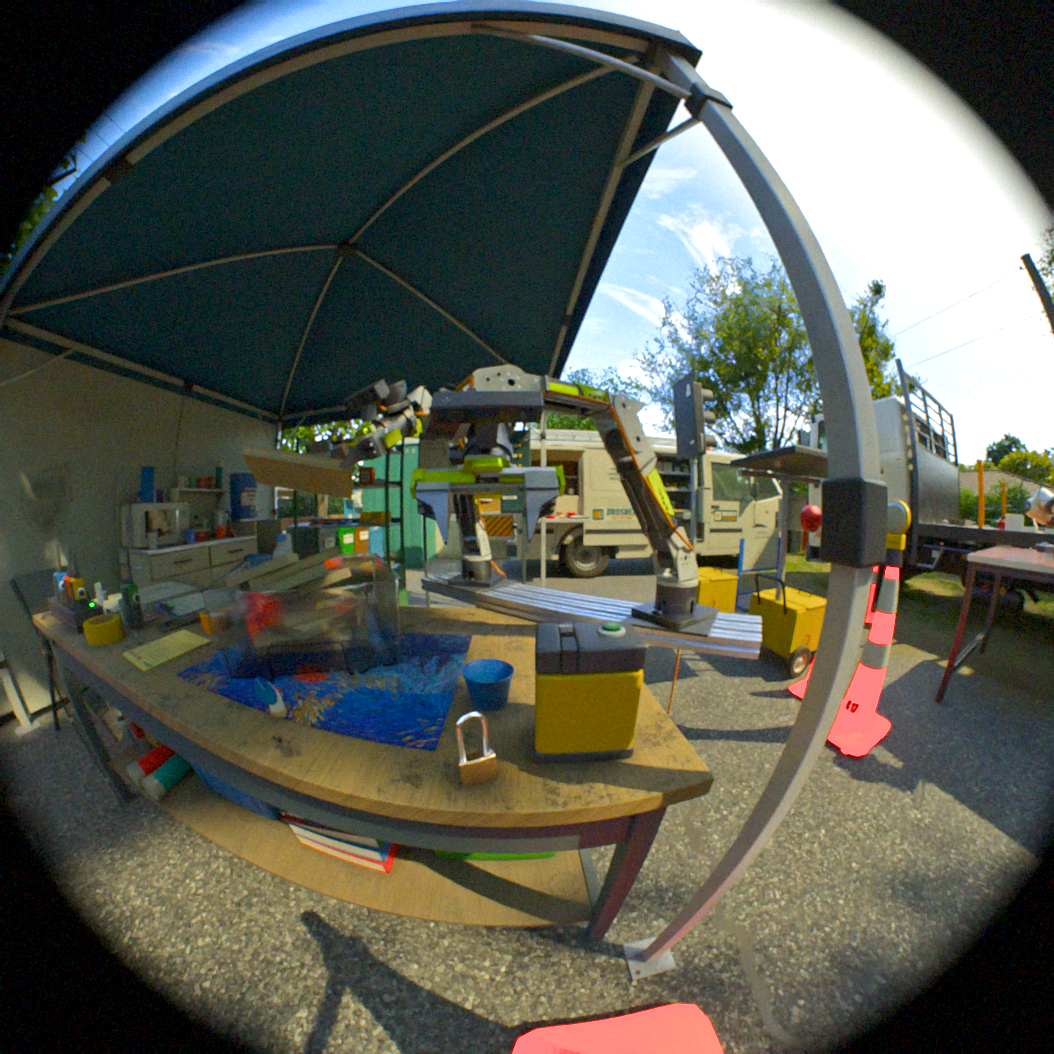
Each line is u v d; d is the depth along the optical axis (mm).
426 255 1422
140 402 913
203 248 586
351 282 1714
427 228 1171
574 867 499
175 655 335
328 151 410
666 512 605
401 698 429
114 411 700
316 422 2908
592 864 515
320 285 1635
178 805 280
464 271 1519
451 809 233
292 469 465
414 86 246
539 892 420
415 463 5398
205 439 1723
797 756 196
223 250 723
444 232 1182
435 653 605
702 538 4951
